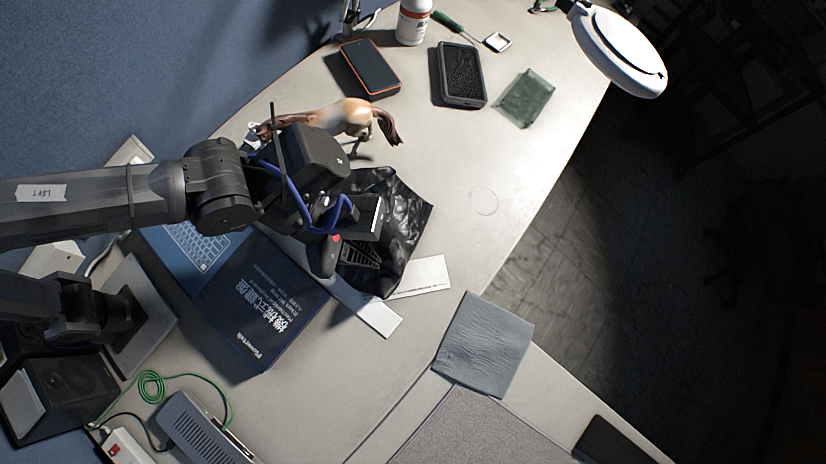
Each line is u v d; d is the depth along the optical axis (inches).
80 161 13.13
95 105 12.03
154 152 18.54
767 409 52.58
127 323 15.77
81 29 8.75
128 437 14.69
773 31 25.65
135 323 16.64
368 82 22.80
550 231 55.59
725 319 57.45
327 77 23.96
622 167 62.74
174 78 15.93
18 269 11.94
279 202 12.20
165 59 14.32
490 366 19.82
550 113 26.03
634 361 51.31
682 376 51.79
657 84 10.95
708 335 55.41
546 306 51.89
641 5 58.77
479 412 18.87
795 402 45.51
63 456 11.81
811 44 40.88
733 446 48.50
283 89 23.22
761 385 54.29
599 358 50.63
